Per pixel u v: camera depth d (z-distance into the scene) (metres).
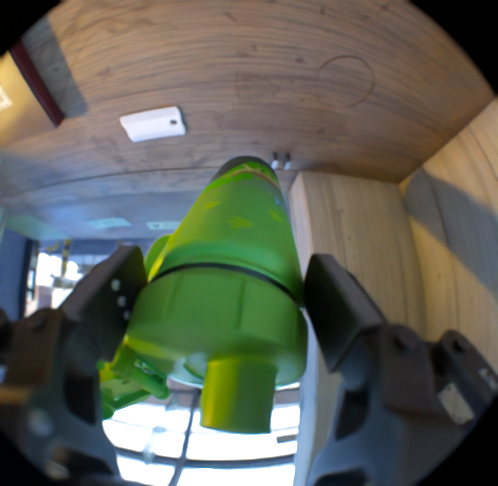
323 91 0.192
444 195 0.249
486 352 0.129
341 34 0.114
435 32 0.062
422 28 0.067
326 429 0.235
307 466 0.215
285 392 6.440
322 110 0.222
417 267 0.325
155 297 0.054
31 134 0.172
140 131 0.249
